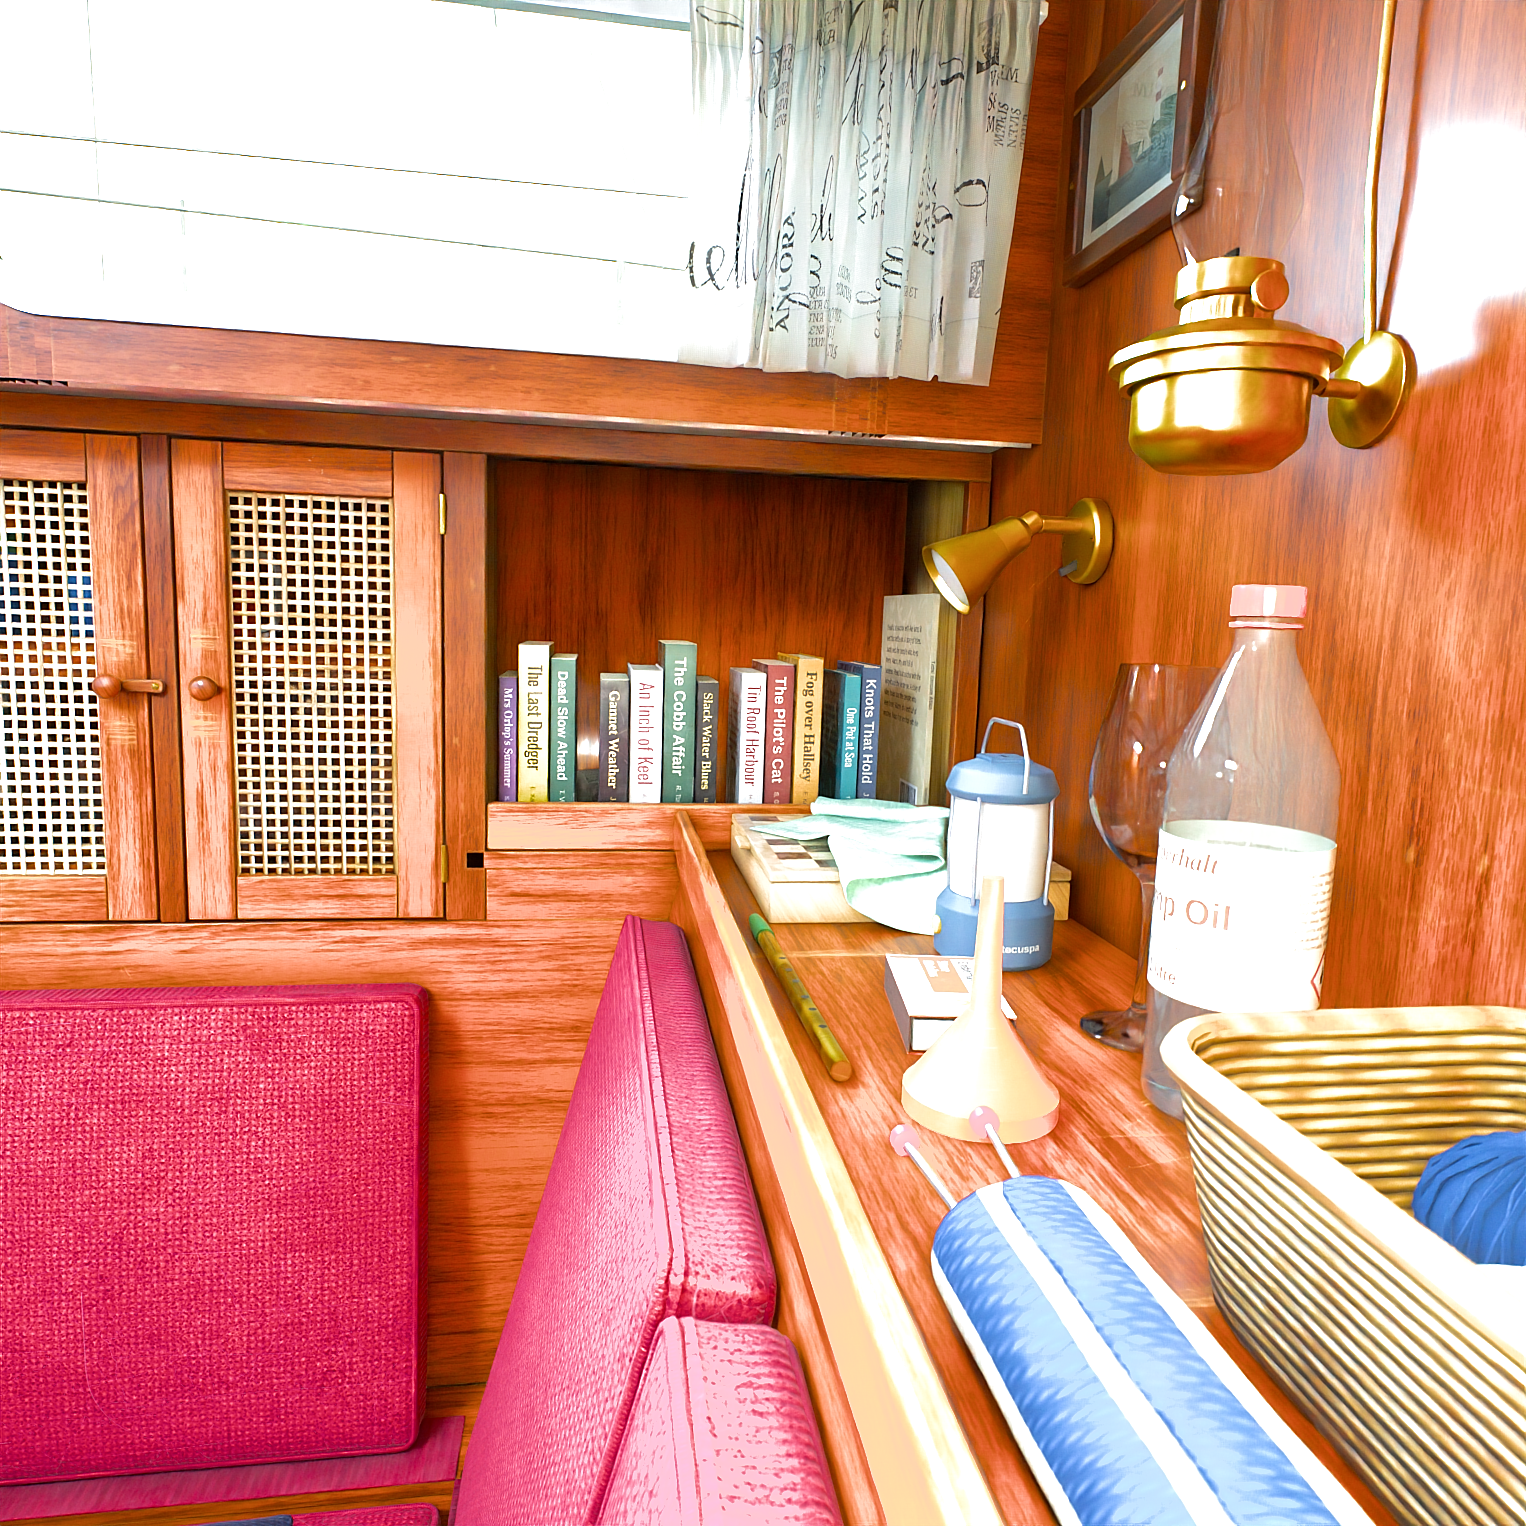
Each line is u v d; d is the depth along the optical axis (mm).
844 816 1108
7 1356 1001
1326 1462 328
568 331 934
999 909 542
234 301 889
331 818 1086
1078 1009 710
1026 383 1008
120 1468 1034
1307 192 639
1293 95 653
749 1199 538
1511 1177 375
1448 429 530
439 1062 1130
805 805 1159
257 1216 1032
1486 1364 256
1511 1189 375
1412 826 550
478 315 920
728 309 936
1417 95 553
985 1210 372
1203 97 738
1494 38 506
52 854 1049
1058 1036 662
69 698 1032
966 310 929
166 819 1054
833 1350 362
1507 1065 437
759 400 972
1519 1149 386
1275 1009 523
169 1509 1013
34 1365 1005
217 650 1041
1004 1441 331
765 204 905
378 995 1059
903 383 990
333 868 1094
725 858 1115
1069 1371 299
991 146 886
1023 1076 536
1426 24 548
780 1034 531
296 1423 1053
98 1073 1011
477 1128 1147
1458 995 519
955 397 1000
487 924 1118
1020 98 926
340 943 1097
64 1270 1005
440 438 1046
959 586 879
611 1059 777
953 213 932
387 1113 1059
